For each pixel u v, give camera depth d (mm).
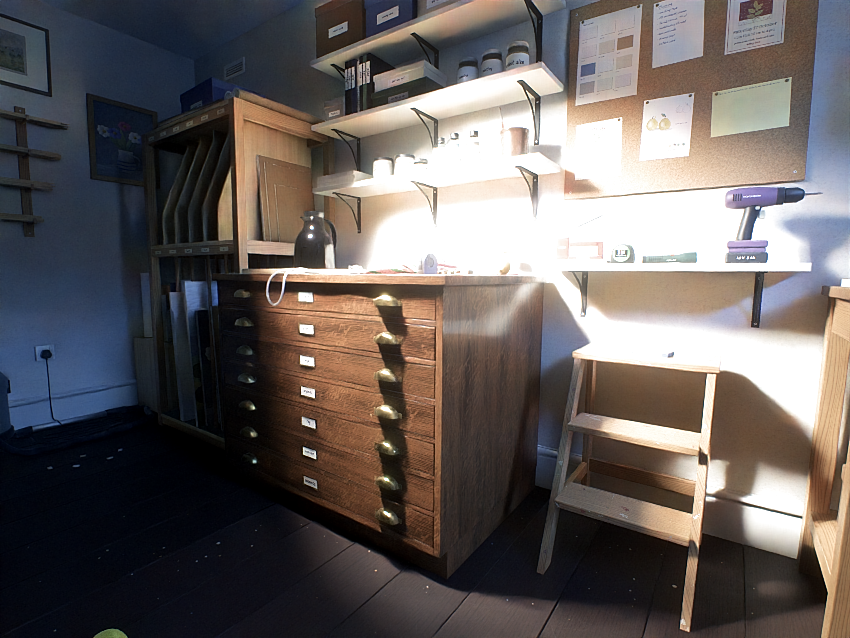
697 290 1468
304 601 1180
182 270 3027
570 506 1291
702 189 1433
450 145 1773
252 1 2412
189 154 2411
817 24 1231
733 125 1358
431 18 1702
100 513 1596
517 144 1609
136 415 2711
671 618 1123
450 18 1701
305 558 1361
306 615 1131
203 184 2219
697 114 1411
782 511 1364
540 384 1818
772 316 1357
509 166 1613
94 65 2612
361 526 1459
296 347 1507
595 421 1396
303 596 1198
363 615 1133
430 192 2044
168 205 2341
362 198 2288
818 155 1259
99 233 2705
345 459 1416
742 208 1270
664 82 1455
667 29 1434
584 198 1652
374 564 1337
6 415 2173
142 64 2824
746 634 1067
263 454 1680
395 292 1235
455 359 1219
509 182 1817
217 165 2133
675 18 1418
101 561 1328
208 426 2305
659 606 1165
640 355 1395
